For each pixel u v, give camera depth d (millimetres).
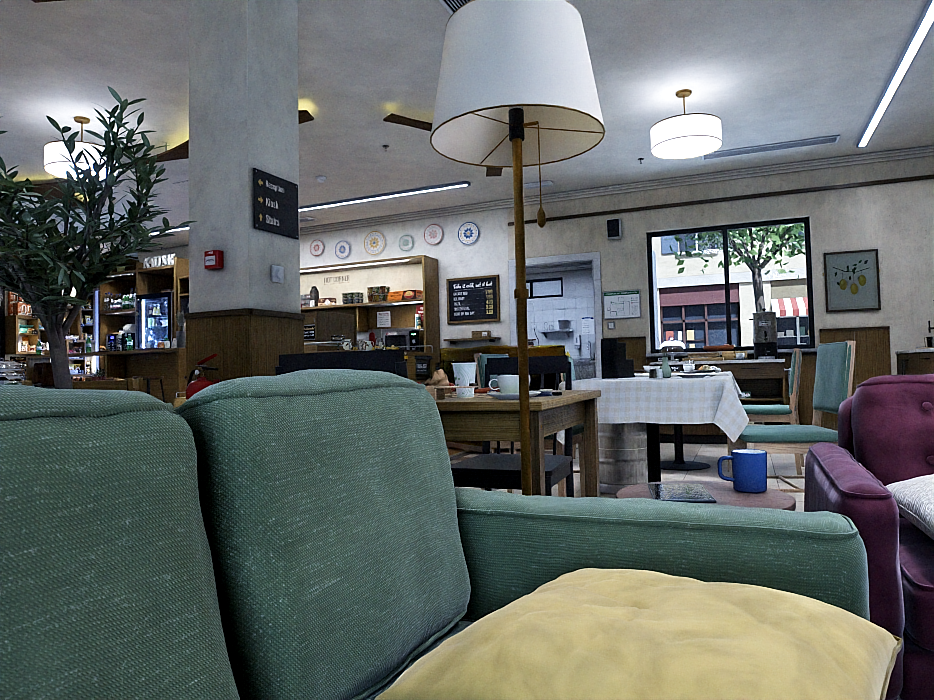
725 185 7006
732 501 1420
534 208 7881
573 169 6804
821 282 6612
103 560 475
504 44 1242
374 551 762
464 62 1276
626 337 7386
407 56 4242
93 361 11242
